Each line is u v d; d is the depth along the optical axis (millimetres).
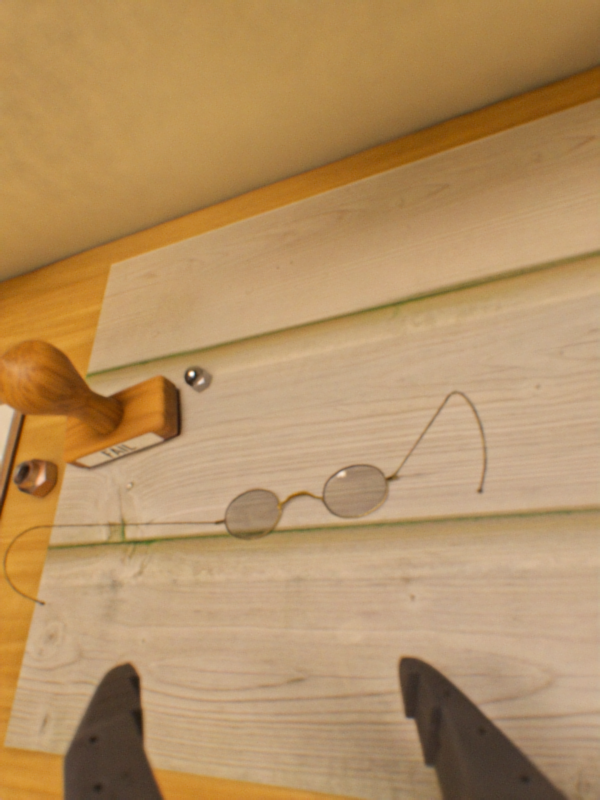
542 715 152
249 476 228
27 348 209
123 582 234
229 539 219
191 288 294
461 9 223
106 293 327
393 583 184
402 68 246
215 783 185
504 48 236
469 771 82
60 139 286
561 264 205
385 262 243
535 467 179
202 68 248
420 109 264
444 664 168
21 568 267
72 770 81
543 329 198
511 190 229
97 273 344
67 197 323
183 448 250
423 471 196
